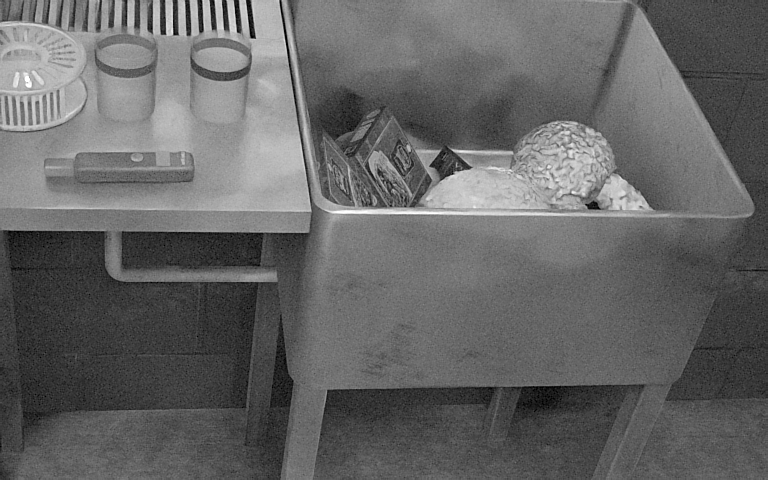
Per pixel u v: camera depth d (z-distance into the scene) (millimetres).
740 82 1861
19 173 1236
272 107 1378
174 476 2079
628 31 1688
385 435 2207
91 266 1937
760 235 2091
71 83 1360
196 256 1948
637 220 1324
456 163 1729
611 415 2316
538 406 2308
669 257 1369
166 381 2136
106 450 2101
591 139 1571
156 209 1223
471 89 1734
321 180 1436
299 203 1259
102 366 2089
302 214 1253
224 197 1250
